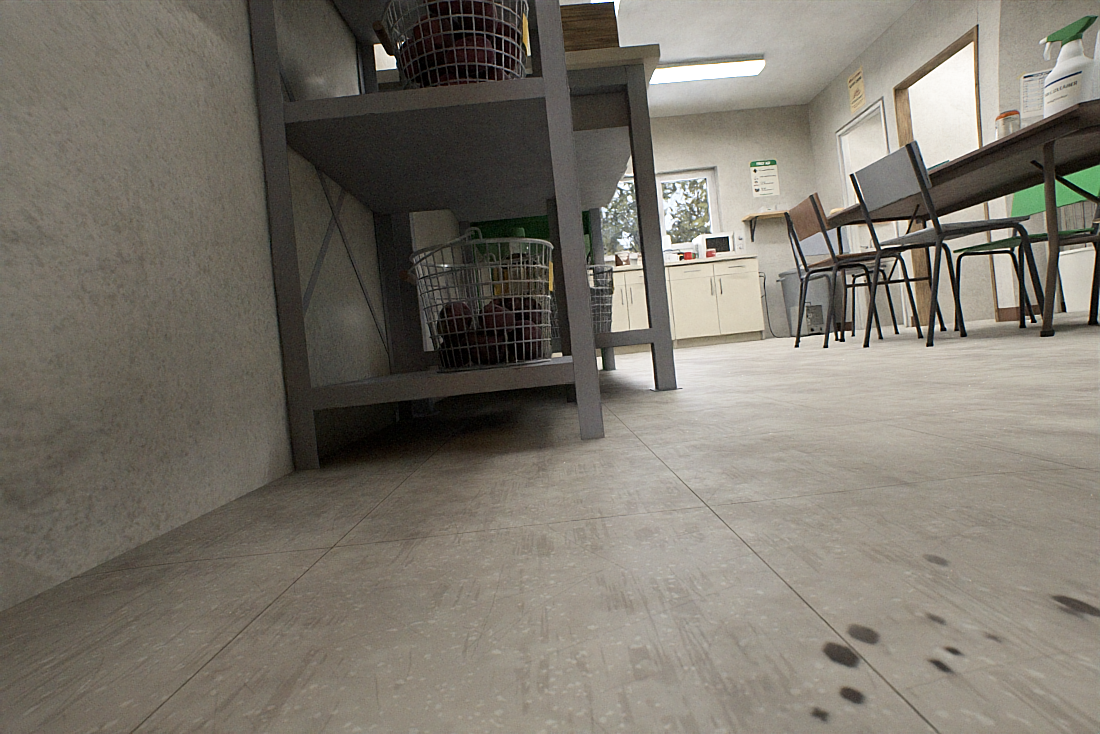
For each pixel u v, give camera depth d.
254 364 0.807
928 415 0.800
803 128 6.775
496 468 0.745
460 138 1.033
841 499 0.471
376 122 0.928
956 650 0.248
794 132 6.773
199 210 0.708
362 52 1.505
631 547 0.412
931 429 0.705
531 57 1.512
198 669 0.300
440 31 0.980
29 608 0.434
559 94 0.896
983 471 0.505
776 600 0.310
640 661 0.265
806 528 0.414
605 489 0.581
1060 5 4.082
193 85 0.722
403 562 0.431
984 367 1.324
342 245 1.226
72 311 0.503
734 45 5.203
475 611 0.335
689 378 1.916
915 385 1.137
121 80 0.600
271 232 0.889
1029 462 0.521
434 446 0.992
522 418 1.265
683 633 0.286
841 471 0.558
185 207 0.679
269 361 0.852
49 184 0.501
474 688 0.257
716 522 0.447
